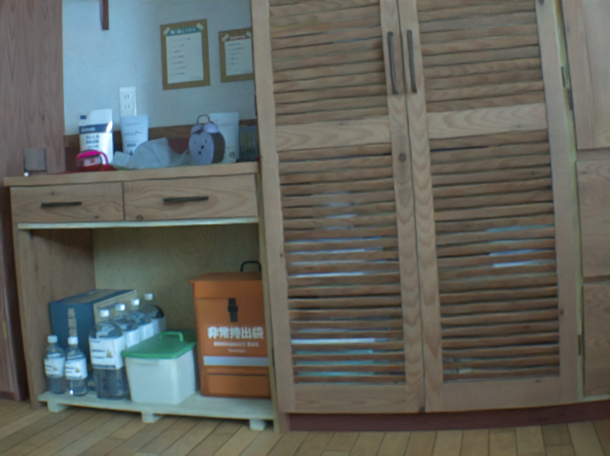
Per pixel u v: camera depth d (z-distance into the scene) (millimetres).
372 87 1972
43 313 2348
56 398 2209
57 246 2491
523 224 1852
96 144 2657
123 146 2665
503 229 1952
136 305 2624
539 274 1869
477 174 1881
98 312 2354
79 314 2339
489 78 1898
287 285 2002
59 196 2216
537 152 1861
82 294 2546
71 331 2342
